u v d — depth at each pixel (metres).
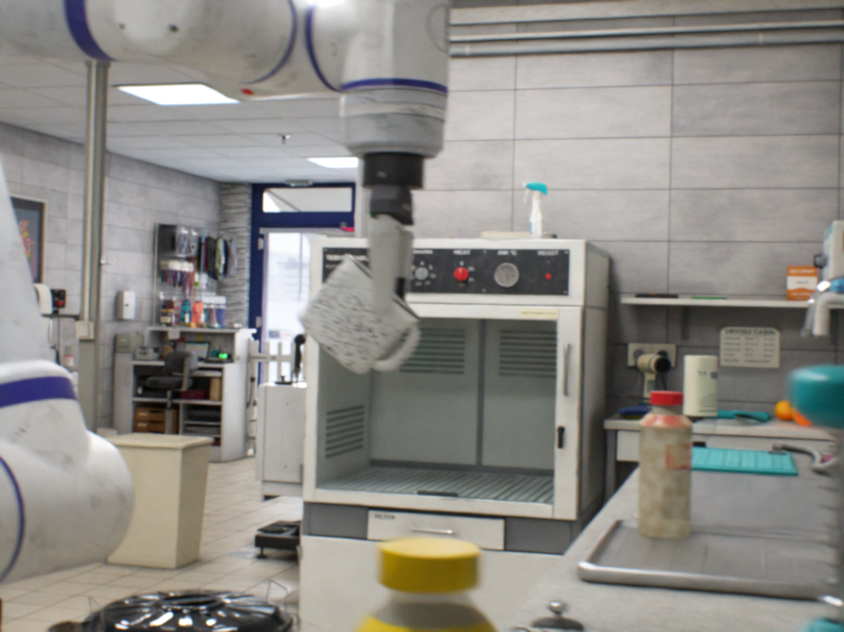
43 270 8.797
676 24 4.460
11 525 1.193
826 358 4.289
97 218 5.705
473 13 4.641
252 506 7.388
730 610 1.283
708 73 4.424
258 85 1.120
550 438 4.520
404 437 4.676
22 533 1.206
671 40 4.416
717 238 4.402
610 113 4.519
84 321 5.711
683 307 4.429
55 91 7.109
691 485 2.481
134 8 0.997
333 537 4.104
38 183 8.760
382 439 4.700
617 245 4.501
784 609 1.294
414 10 1.061
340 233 4.855
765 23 4.336
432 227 4.698
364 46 1.065
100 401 9.653
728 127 4.400
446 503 3.953
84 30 1.049
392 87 1.057
